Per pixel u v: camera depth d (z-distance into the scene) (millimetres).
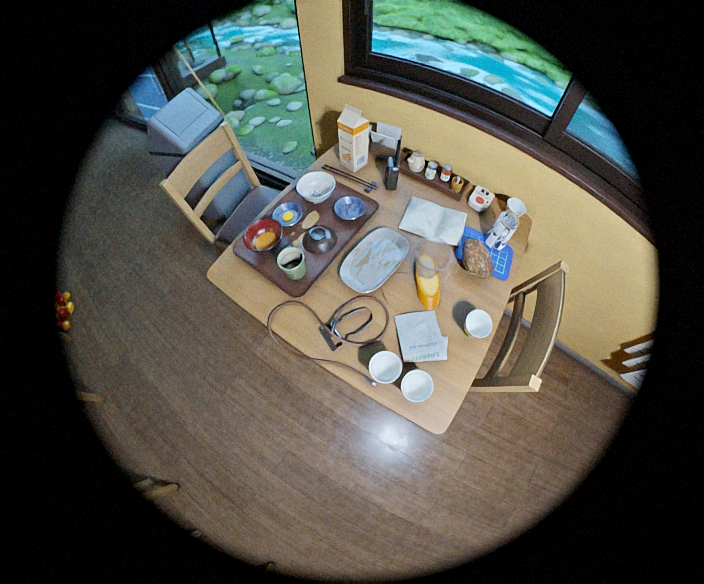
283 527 955
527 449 1096
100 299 1452
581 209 682
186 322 1400
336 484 1067
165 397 1210
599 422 1107
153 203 1814
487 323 610
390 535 944
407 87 746
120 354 1296
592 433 1085
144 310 1425
